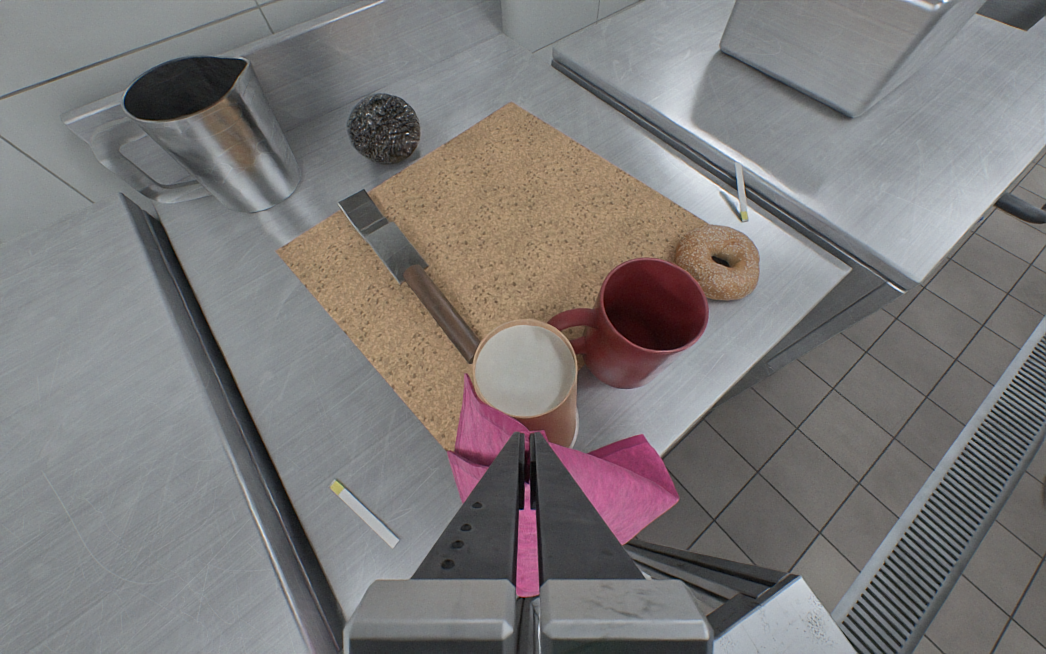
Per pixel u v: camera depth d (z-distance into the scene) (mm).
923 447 1151
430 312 372
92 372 343
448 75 591
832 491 1102
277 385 365
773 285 404
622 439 335
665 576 618
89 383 339
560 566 77
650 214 449
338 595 288
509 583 67
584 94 561
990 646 936
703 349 372
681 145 507
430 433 341
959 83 521
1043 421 1176
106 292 383
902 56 421
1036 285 1398
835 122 490
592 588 65
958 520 1057
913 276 383
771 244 428
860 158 459
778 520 1071
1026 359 1265
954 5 389
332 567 296
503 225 446
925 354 1286
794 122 492
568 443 315
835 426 1185
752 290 386
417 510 313
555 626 58
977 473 1113
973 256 1463
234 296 413
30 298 382
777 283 405
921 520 1062
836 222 415
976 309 1359
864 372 1262
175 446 312
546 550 83
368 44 527
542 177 481
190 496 294
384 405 354
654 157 497
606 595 64
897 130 481
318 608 284
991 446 1147
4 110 394
